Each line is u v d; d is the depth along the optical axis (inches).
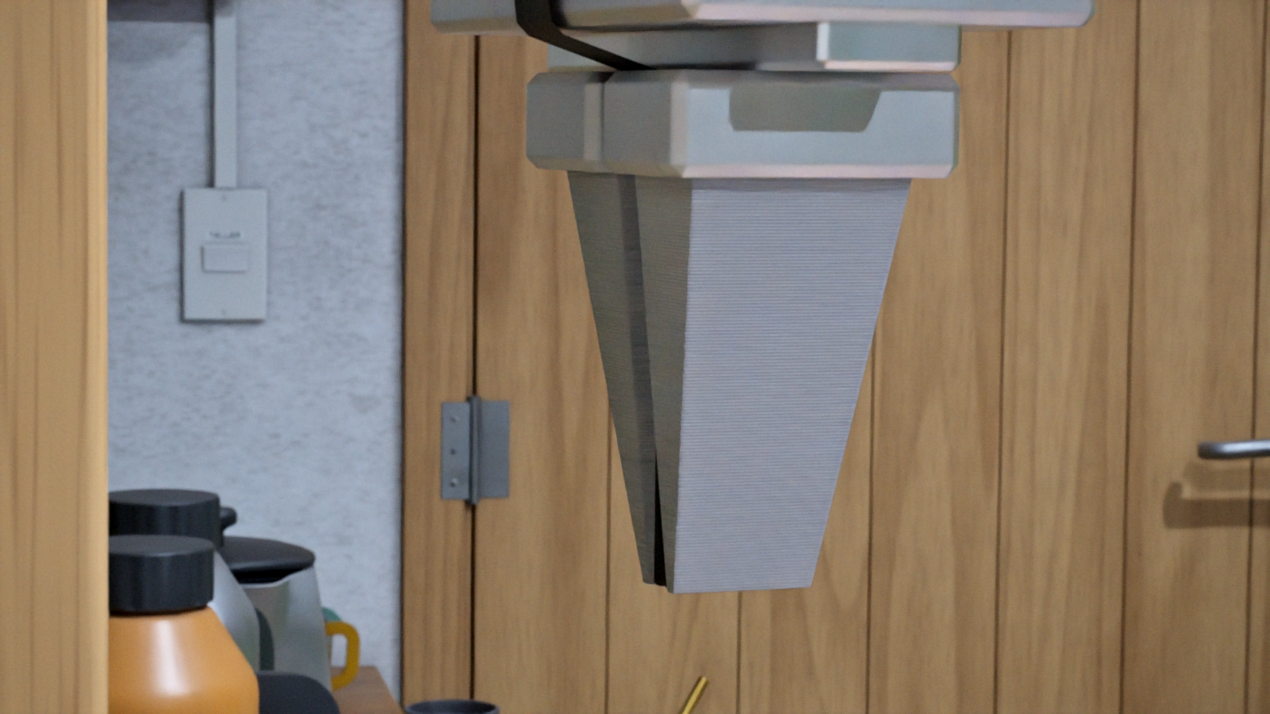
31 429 11.00
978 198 118.87
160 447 114.10
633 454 15.20
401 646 116.25
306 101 114.07
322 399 115.02
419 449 115.32
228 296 113.80
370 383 115.29
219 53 113.00
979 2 13.50
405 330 114.94
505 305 115.96
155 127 113.18
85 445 11.04
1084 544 120.69
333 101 114.25
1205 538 121.55
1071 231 119.63
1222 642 122.00
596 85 14.88
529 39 115.35
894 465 119.10
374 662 116.12
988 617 120.23
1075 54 119.11
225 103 113.17
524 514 116.69
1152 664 121.56
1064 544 120.55
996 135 118.81
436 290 114.98
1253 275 121.06
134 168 113.16
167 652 47.09
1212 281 120.79
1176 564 121.42
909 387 118.96
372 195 114.76
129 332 113.58
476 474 115.79
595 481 117.08
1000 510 120.00
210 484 114.53
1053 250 119.56
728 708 118.67
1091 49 119.21
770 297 14.48
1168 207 120.24
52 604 11.06
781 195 14.30
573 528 117.07
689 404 14.55
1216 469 121.41
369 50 114.34
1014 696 120.66
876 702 119.70
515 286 115.97
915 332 118.84
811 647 119.07
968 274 119.03
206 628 47.73
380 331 115.20
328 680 62.95
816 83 14.08
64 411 11.02
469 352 115.85
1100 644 121.12
